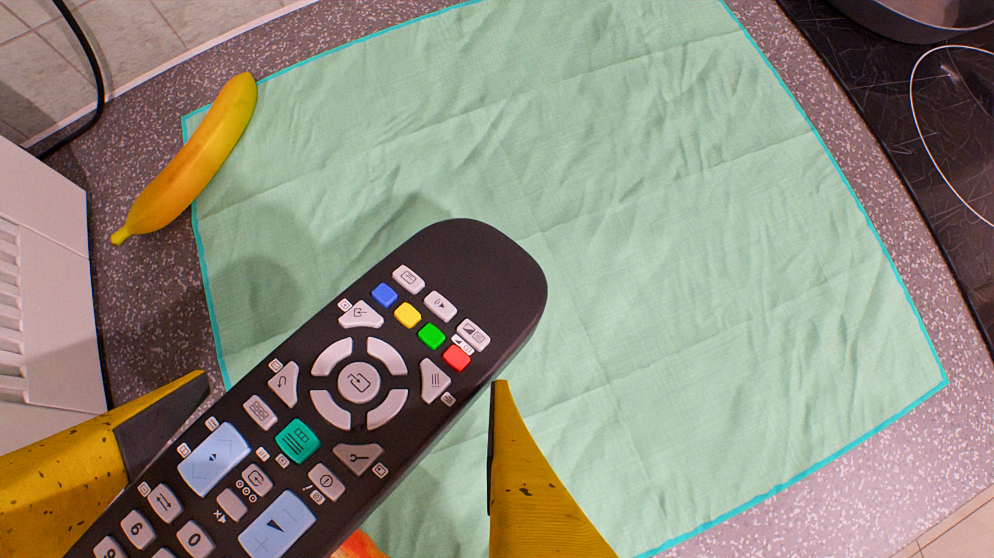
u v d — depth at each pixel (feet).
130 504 0.366
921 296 1.106
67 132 1.363
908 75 1.277
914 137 1.215
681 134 1.249
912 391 1.039
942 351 1.063
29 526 0.240
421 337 0.482
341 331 0.475
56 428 0.867
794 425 1.037
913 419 1.022
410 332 0.486
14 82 1.164
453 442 1.059
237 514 0.377
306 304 1.158
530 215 1.199
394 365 0.463
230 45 1.409
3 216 0.897
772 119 1.256
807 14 1.345
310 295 1.165
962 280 1.092
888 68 1.285
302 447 0.413
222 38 1.409
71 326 1.027
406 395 0.454
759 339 1.095
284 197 1.239
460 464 1.047
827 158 1.219
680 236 1.171
